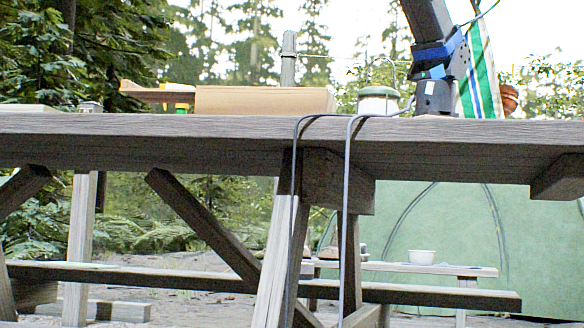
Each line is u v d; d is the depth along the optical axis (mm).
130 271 2150
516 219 5594
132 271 2155
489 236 5541
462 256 5411
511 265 5353
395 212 6002
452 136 1055
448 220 5758
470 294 1906
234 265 1457
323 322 3478
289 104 1162
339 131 1091
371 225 6002
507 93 1332
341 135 1090
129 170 1918
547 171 1306
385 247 5792
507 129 1039
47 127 1195
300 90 1162
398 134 1072
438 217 5827
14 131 1207
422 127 1065
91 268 2190
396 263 3458
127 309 4370
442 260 5422
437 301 1913
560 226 5448
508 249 5442
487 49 1294
